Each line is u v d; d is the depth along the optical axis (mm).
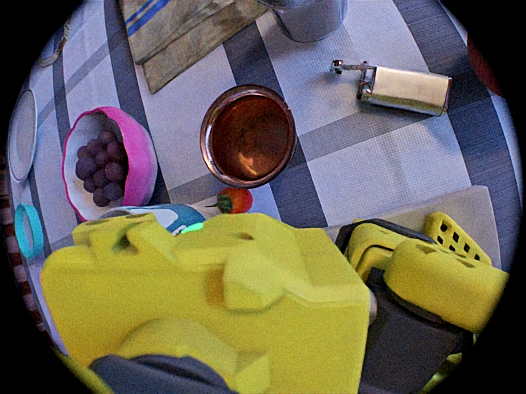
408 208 165
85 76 304
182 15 233
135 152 204
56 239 359
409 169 175
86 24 303
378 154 182
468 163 159
